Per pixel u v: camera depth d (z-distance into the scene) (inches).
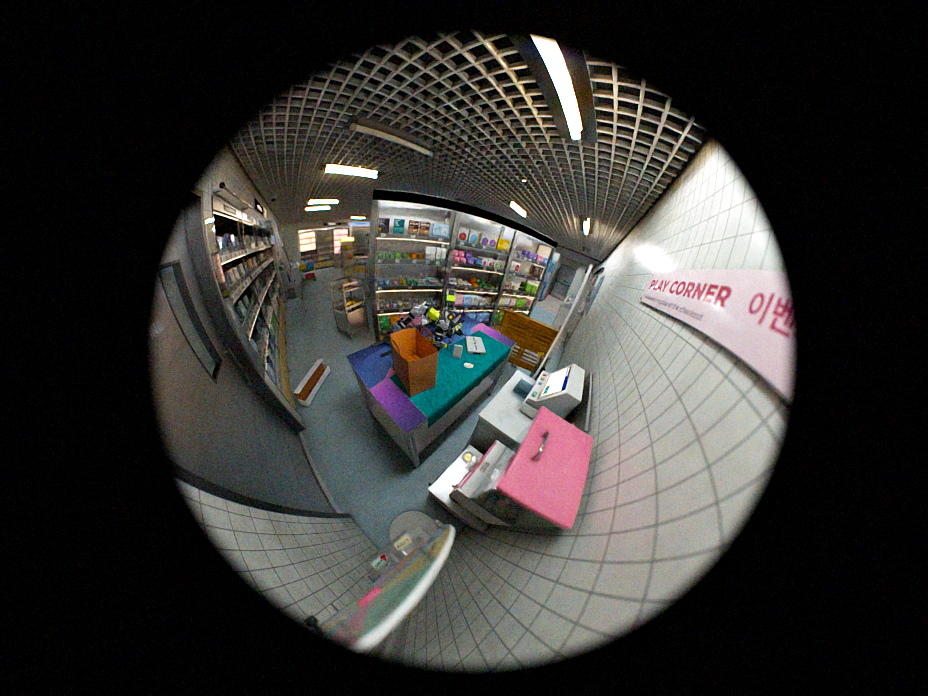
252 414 18.54
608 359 29.38
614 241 68.36
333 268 237.90
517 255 87.22
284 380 46.09
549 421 17.74
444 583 12.53
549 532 11.07
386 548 12.61
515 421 34.53
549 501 10.26
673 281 11.81
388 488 40.18
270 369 36.49
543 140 18.58
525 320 86.14
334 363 75.18
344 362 77.92
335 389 63.53
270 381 31.45
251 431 15.47
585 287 32.54
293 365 63.97
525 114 11.81
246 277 25.03
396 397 33.97
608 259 101.12
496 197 75.58
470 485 21.08
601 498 9.30
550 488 11.28
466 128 19.33
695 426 4.62
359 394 65.97
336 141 15.67
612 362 26.52
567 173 29.08
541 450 13.22
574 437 16.22
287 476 19.67
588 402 26.30
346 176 43.54
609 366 27.13
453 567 16.88
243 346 19.34
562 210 62.45
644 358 15.73
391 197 43.73
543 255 103.00
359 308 92.03
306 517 12.94
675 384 8.42
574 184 33.60
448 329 44.96
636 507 5.38
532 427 16.79
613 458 11.88
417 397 35.37
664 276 14.39
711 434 3.07
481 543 19.99
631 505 5.90
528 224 125.68
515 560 10.27
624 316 29.63
